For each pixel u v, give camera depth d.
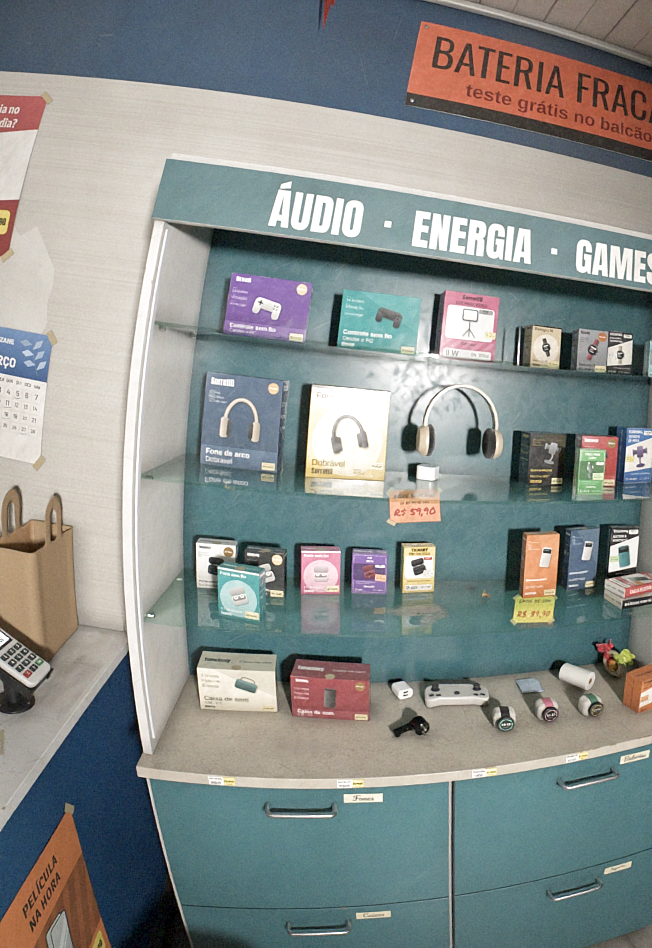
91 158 0.962
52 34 0.918
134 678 0.636
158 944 0.544
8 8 0.858
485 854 0.788
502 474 1.266
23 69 0.884
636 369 1.441
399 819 0.743
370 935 0.656
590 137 1.482
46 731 0.482
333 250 1.171
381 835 0.722
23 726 0.465
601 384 1.396
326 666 0.954
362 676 0.943
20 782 0.363
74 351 0.916
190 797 0.603
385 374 1.188
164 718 0.710
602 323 1.417
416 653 1.125
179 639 0.872
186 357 0.970
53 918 0.307
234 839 0.614
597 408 1.384
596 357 1.242
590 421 1.372
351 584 1.023
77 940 0.328
